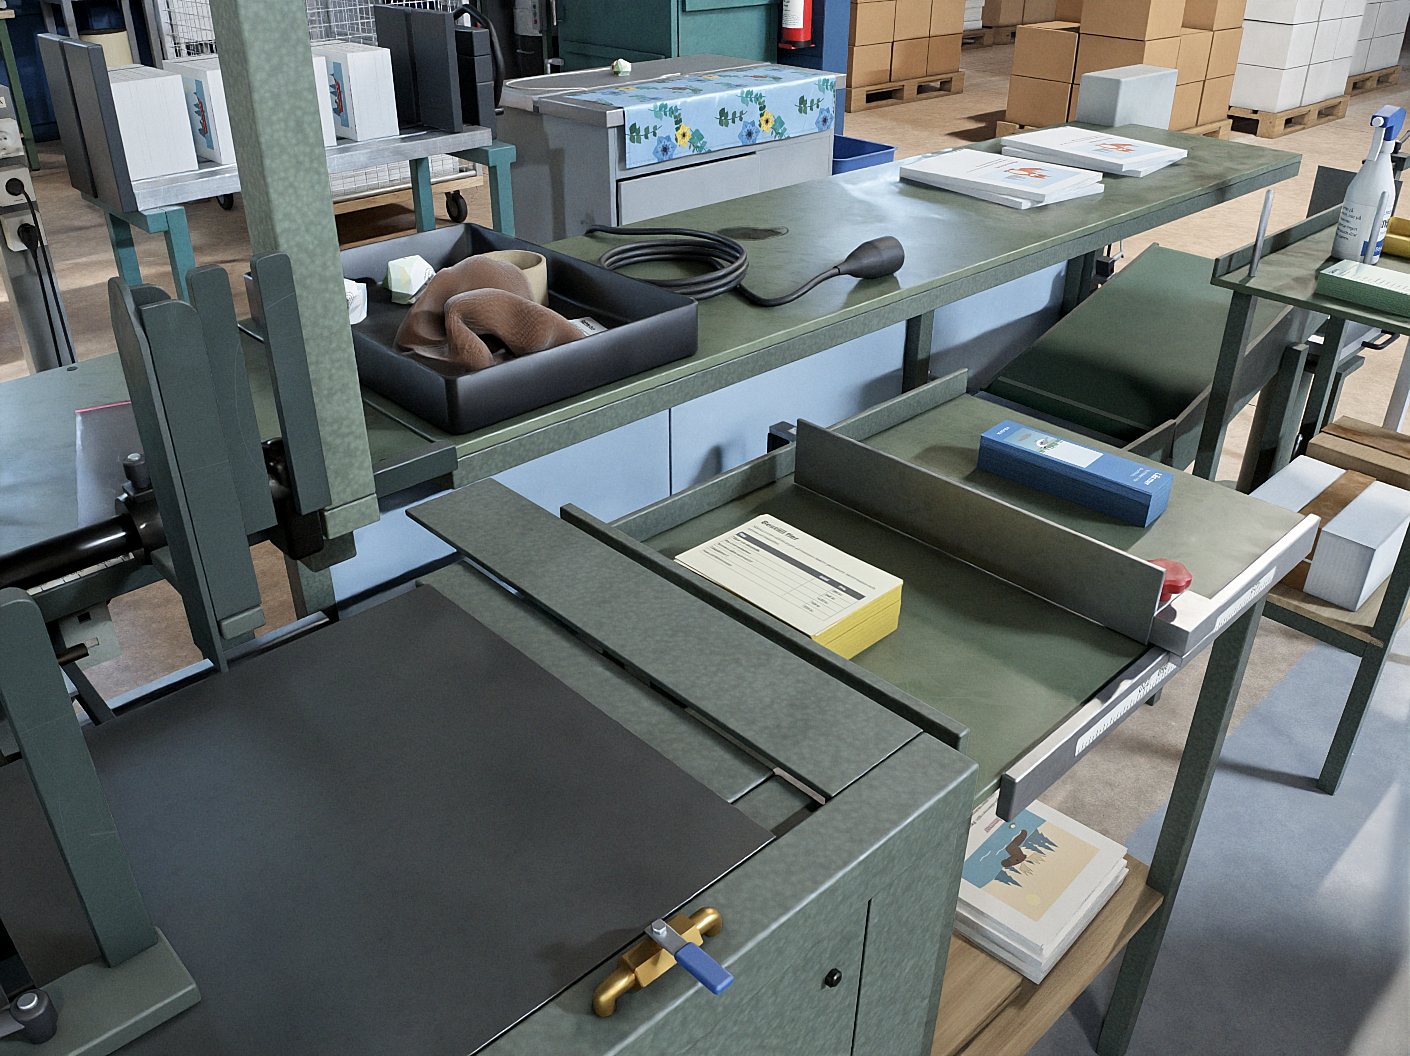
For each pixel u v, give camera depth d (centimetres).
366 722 65.9
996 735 80.5
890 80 737.2
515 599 78.6
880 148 387.9
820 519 107.0
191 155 239.4
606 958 51.8
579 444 163.7
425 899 54.6
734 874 56.2
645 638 73.4
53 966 50.7
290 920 53.4
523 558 81.7
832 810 60.0
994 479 114.1
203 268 69.7
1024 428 115.9
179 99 233.5
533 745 64.4
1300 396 250.4
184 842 57.6
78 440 98.2
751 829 58.8
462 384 96.6
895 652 89.0
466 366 102.5
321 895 54.7
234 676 69.6
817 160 348.4
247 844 57.5
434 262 136.8
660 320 109.8
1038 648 89.5
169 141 235.3
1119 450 120.0
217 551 66.1
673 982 50.6
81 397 106.3
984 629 91.7
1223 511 108.7
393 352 101.2
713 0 548.4
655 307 117.9
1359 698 179.7
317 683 69.0
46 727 43.2
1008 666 87.5
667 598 77.4
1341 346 212.5
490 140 277.9
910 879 64.4
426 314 107.7
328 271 78.0
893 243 136.0
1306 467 198.5
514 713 66.8
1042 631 91.5
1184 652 87.2
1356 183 175.3
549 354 101.9
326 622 132.5
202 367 61.5
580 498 167.8
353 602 146.2
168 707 66.9
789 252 146.2
